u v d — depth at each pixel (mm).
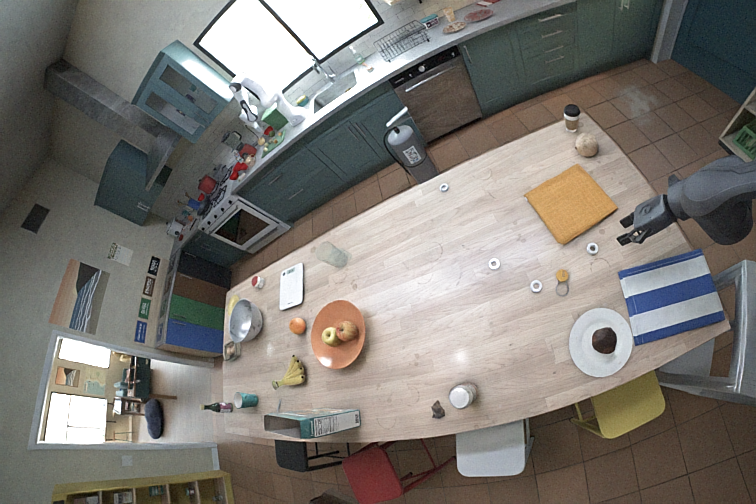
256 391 1164
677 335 423
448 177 1016
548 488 985
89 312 1784
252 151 2265
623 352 496
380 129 2087
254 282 1370
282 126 2198
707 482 506
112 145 1863
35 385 1051
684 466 610
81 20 814
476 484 1206
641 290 519
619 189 635
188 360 2749
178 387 3553
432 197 1022
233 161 2615
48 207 1524
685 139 1068
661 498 609
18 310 1094
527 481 1068
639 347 483
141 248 2641
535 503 979
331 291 1124
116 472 1347
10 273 1085
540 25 1261
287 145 2001
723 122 879
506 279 767
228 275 3414
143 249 2666
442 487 1294
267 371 1168
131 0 893
